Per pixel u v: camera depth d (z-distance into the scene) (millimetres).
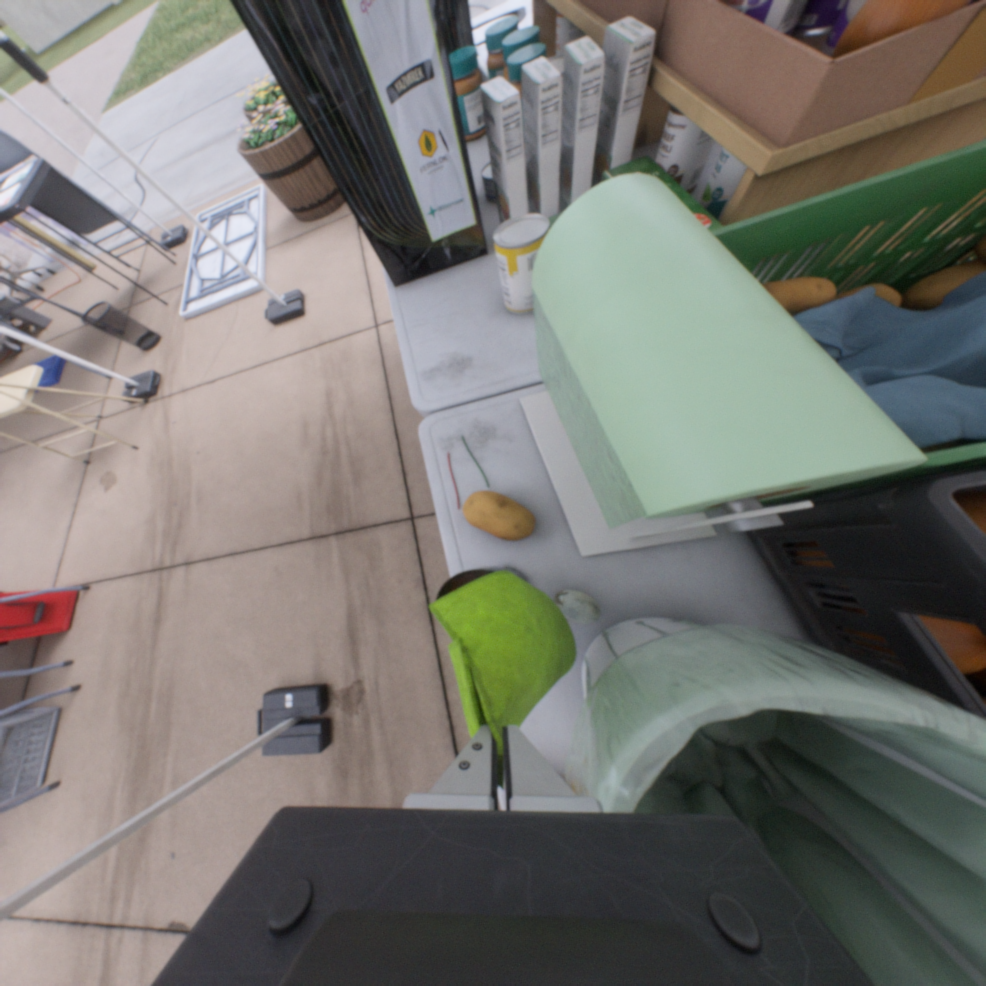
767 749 247
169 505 1597
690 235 144
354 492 1334
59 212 2127
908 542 169
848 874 167
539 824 57
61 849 1137
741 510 150
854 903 157
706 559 311
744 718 264
